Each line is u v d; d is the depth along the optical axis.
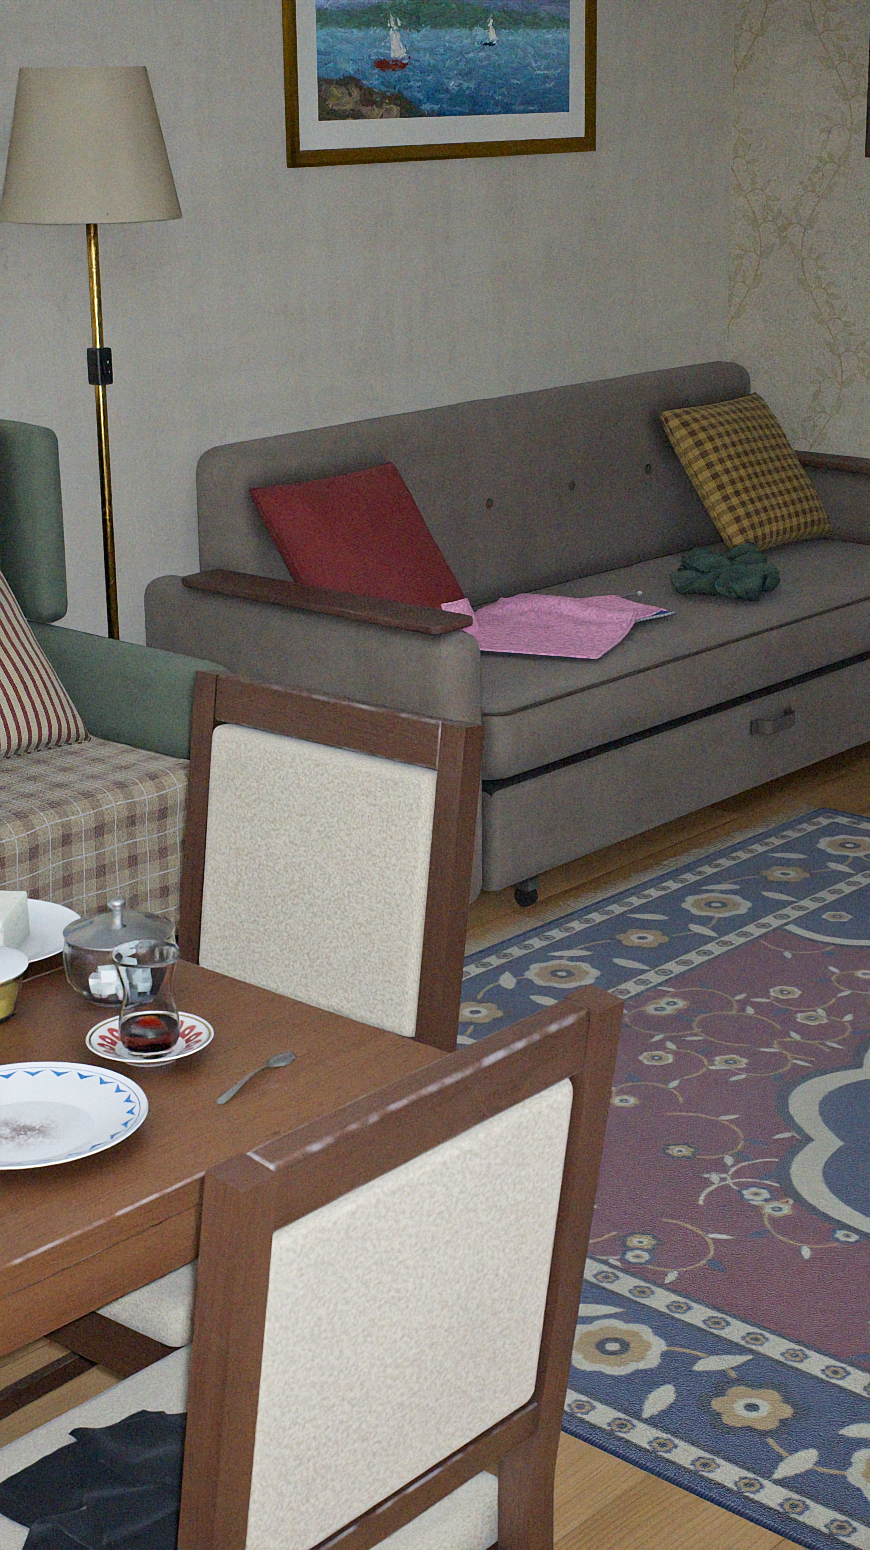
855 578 5.463
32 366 4.560
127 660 4.124
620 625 4.929
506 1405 1.766
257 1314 1.470
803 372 6.153
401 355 5.343
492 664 4.728
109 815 3.831
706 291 6.179
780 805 5.208
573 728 4.547
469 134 5.363
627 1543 2.615
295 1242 1.486
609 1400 2.891
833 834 4.997
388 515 4.829
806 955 4.321
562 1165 1.719
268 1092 1.974
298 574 4.681
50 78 4.173
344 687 4.448
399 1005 2.468
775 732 5.043
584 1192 1.747
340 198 5.104
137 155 4.219
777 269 6.135
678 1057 3.887
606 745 4.702
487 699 4.467
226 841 2.609
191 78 4.727
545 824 4.550
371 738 2.470
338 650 4.436
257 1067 2.024
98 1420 2.002
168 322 4.801
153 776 3.925
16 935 2.285
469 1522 1.867
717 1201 3.394
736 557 5.390
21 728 3.992
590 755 4.638
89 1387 2.940
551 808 4.555
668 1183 3.450
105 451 4.468
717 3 5.985
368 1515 1.670
